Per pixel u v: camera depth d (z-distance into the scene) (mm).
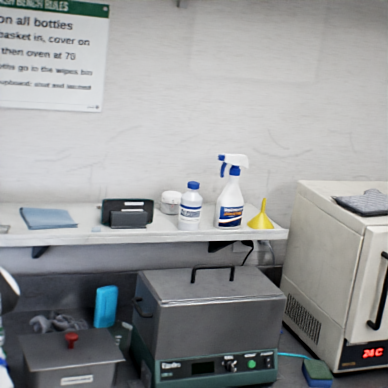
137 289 1901
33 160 2030
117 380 1852
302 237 2155
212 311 1793
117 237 1911
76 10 1939
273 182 2375
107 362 1748
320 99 2343
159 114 2136
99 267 2223
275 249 2468
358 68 2362
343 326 1956
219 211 2056
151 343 1794
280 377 1968
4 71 1916
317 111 2353
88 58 1994
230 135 2254
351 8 2278
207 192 2288
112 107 2071
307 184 2147
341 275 1964
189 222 2007
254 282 1919
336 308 1986
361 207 1904
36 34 1918
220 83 2182
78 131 2054
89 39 1978
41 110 1993
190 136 2200
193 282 1857
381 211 1930
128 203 1986
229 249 2393
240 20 2141
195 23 2088
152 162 2178
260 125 2285
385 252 1857
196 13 2079
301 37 2241
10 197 2038
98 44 1992
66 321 2060
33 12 1896
